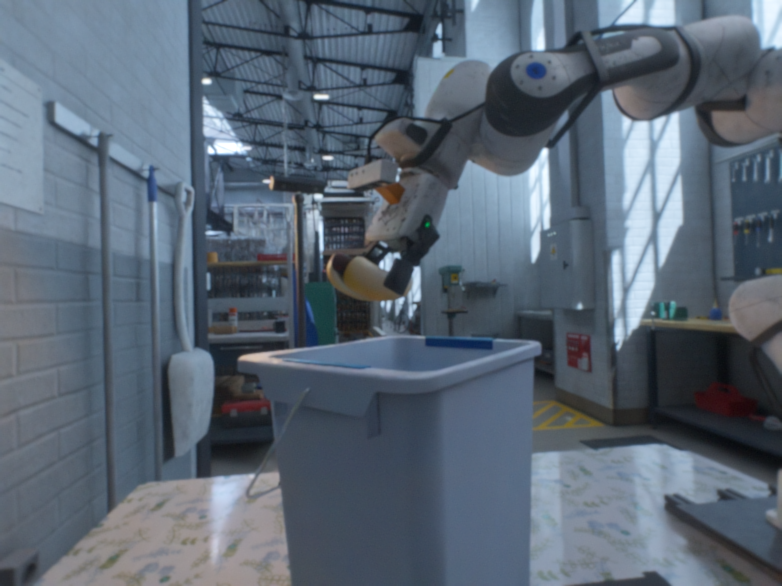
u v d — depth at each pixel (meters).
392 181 0.527
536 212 6.544
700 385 3.727
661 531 0.721
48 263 1.015
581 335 4.076
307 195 10.869
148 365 1.517
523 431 0.545
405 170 0.584
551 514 0.787
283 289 10.083
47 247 1.013
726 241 3.643
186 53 1.978
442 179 0.590
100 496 1.203
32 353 0.955
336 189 11.614
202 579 0.628
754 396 3.429
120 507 0.861
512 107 0.500
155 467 1.448
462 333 6.385
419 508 0.383
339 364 0.422
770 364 3.293
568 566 0.635
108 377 1.157
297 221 0.985
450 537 0.398
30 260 0.957
